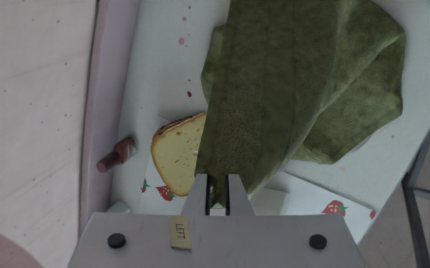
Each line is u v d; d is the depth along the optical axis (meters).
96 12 0.396
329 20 0.318
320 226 0.115
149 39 0.452
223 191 0.187
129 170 0.554
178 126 0.462
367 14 0.335
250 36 0.320
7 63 0.296
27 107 0.348
